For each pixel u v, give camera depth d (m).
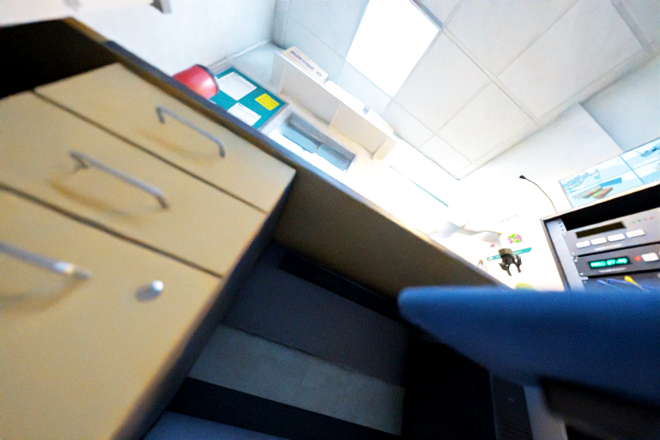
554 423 0.614
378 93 1.958
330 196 0.570
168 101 0.427
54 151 0.307
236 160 0.443
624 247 0.736
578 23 1.279
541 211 1.440
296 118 1.615
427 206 1.915
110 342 0.254
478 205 1.989
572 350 0.158
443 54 1.589
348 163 1.753
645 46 1.275
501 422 0.600
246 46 1.616
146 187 0.307
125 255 0.295
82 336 0.246
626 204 0.815
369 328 1.066
